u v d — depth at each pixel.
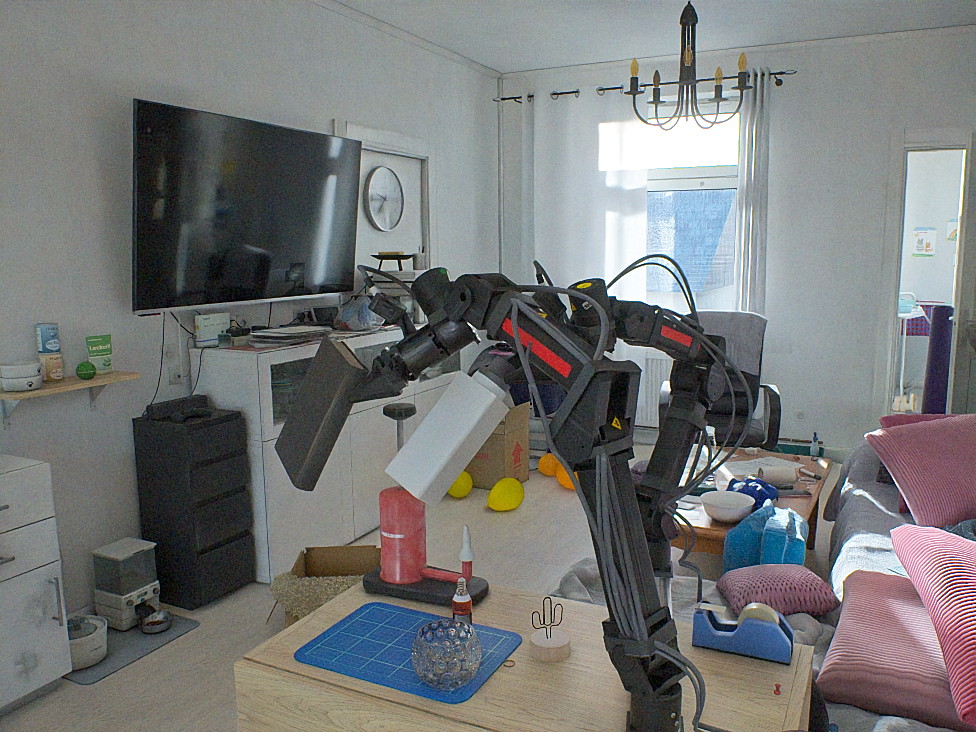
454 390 1.198
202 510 3.190
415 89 5.060
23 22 2.755
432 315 1.111
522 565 3.712
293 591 2.851
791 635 1.189
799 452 5.405
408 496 1.393
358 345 3.943
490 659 1.182
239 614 3.226
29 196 2.823
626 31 4.888
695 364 1.471
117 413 3.218
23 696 2.561
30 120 2.806
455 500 4.678
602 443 0.935
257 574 3.518
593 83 5.798
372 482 4.126
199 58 3.479
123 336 3.222
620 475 0.955
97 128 3.051
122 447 3.250
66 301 2.983
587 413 0.927
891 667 1.721
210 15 3.517
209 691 2.657
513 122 6.117
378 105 4.711
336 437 1.147
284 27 3.948
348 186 4.205
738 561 2.818
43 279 2.893
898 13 4.484
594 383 0.914
